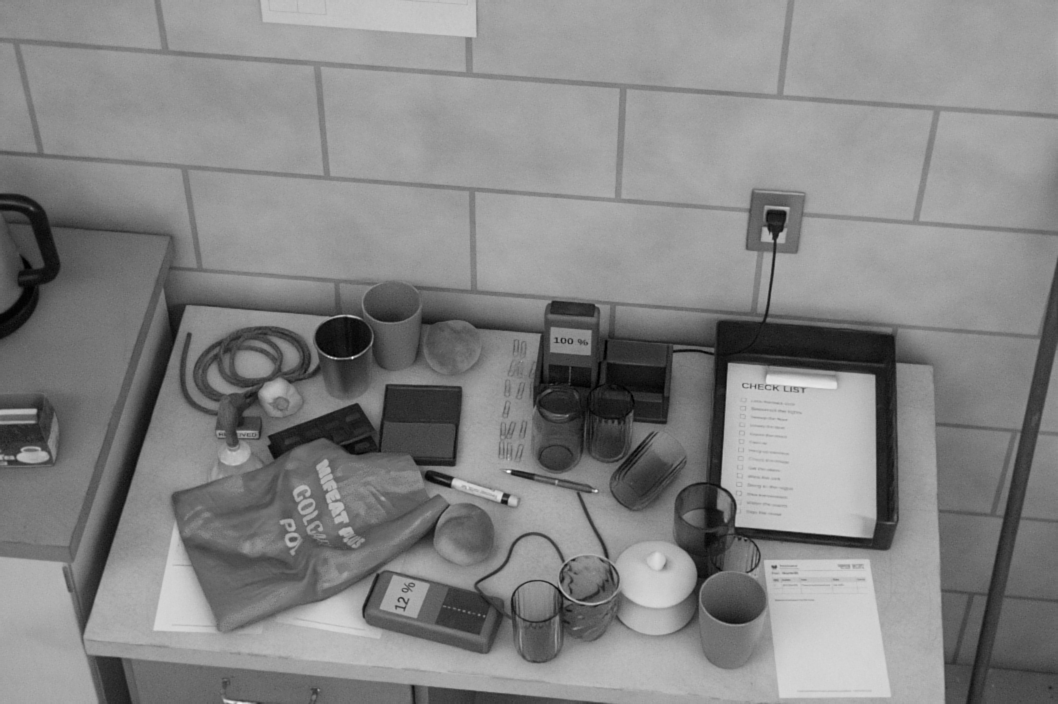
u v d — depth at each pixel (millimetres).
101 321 2880
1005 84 2662
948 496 3256
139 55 2786
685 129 2773
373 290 2966
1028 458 2973
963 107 2696
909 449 2907
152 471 2878
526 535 2797
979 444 3161
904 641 2686
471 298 3052
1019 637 3497
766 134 2764
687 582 2656
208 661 2693
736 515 2816
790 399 2960
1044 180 2770
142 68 2802
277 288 3083
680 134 2781
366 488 2813
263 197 2950
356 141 2854
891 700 2625
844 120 2733
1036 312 2947
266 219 2981
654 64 2700
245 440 2917
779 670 2654
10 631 2811
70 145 2919
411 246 2988
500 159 2848
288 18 2708
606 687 2638
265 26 2726
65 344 2850
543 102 2767
